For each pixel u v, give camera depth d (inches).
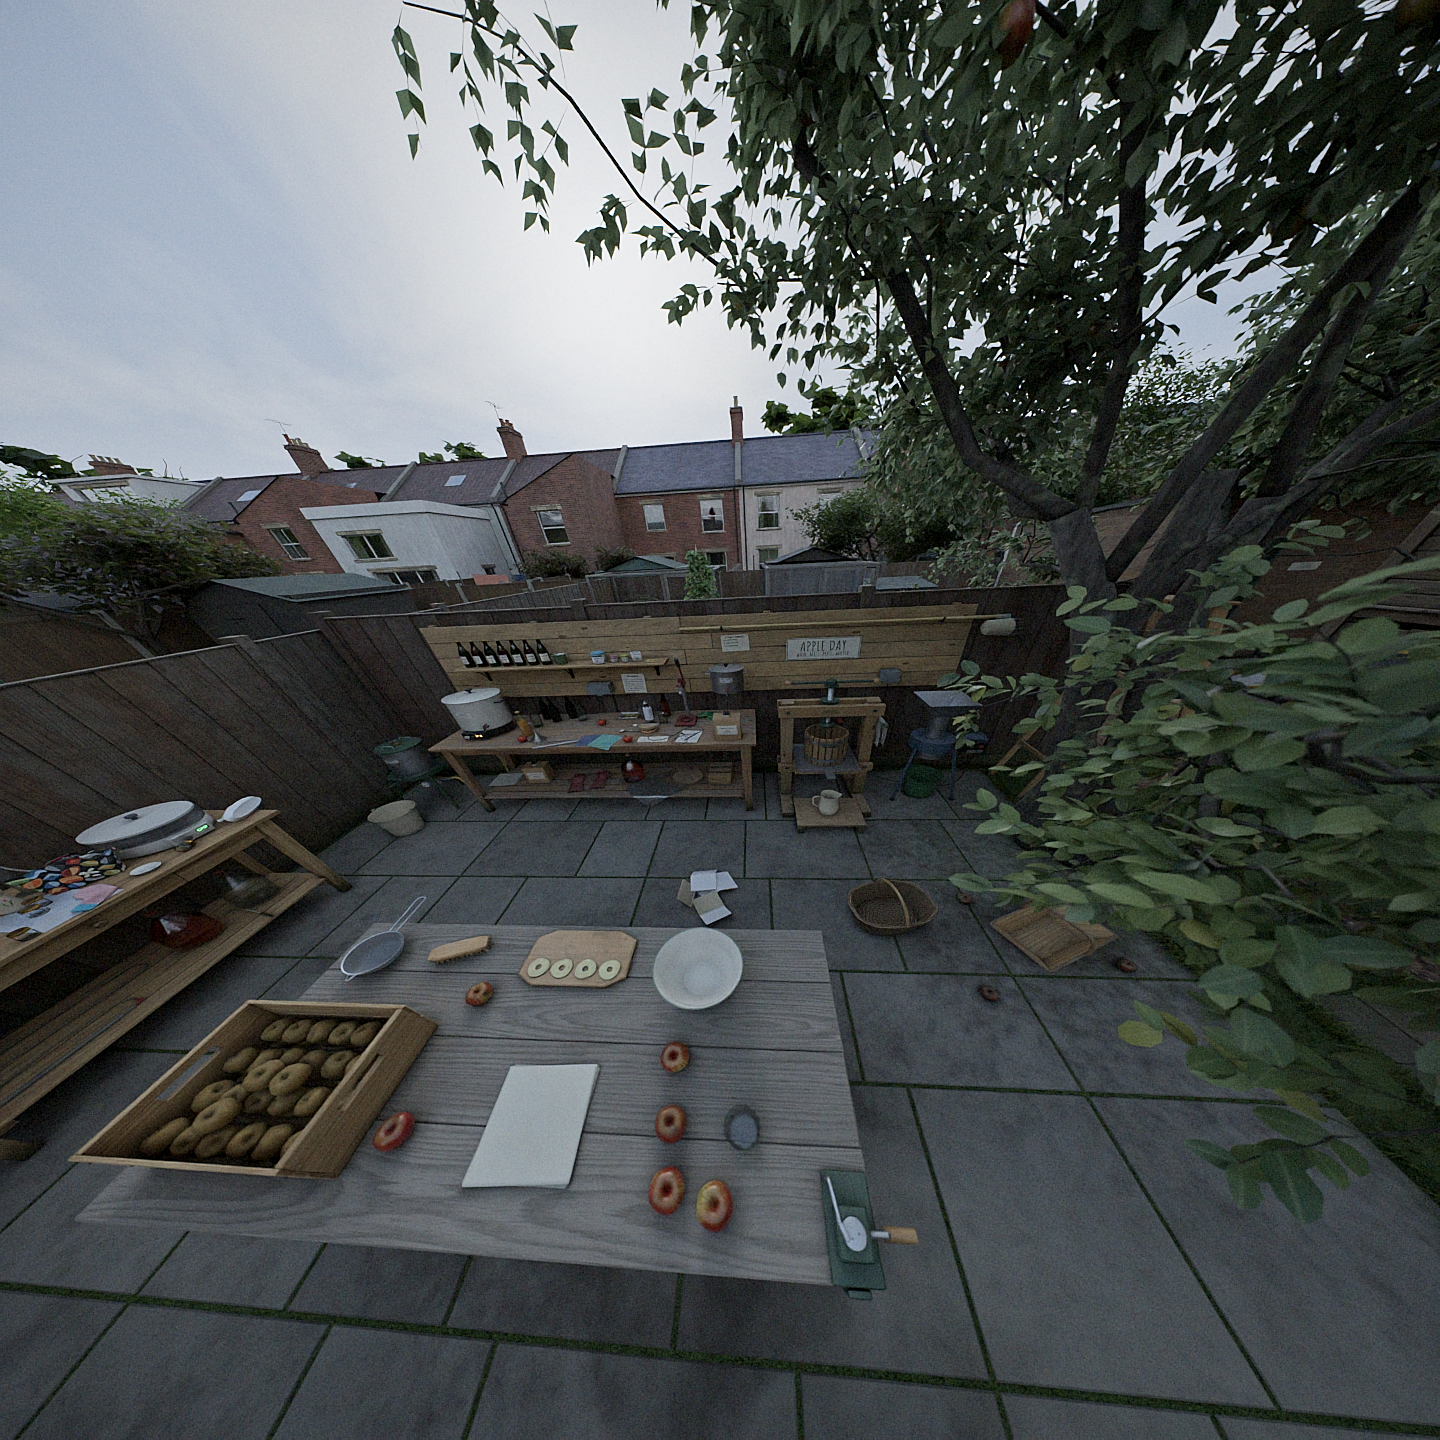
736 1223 29.28
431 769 119.64
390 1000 45.86
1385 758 27.54
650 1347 38.21
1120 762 40.71
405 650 115.04
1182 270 37.80
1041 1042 59.46
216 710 90.01
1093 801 50.89
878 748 130.88
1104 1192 45.61
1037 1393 35.20
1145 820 45.35
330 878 91.44
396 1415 35.68
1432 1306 38.00
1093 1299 39.28
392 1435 34.86
